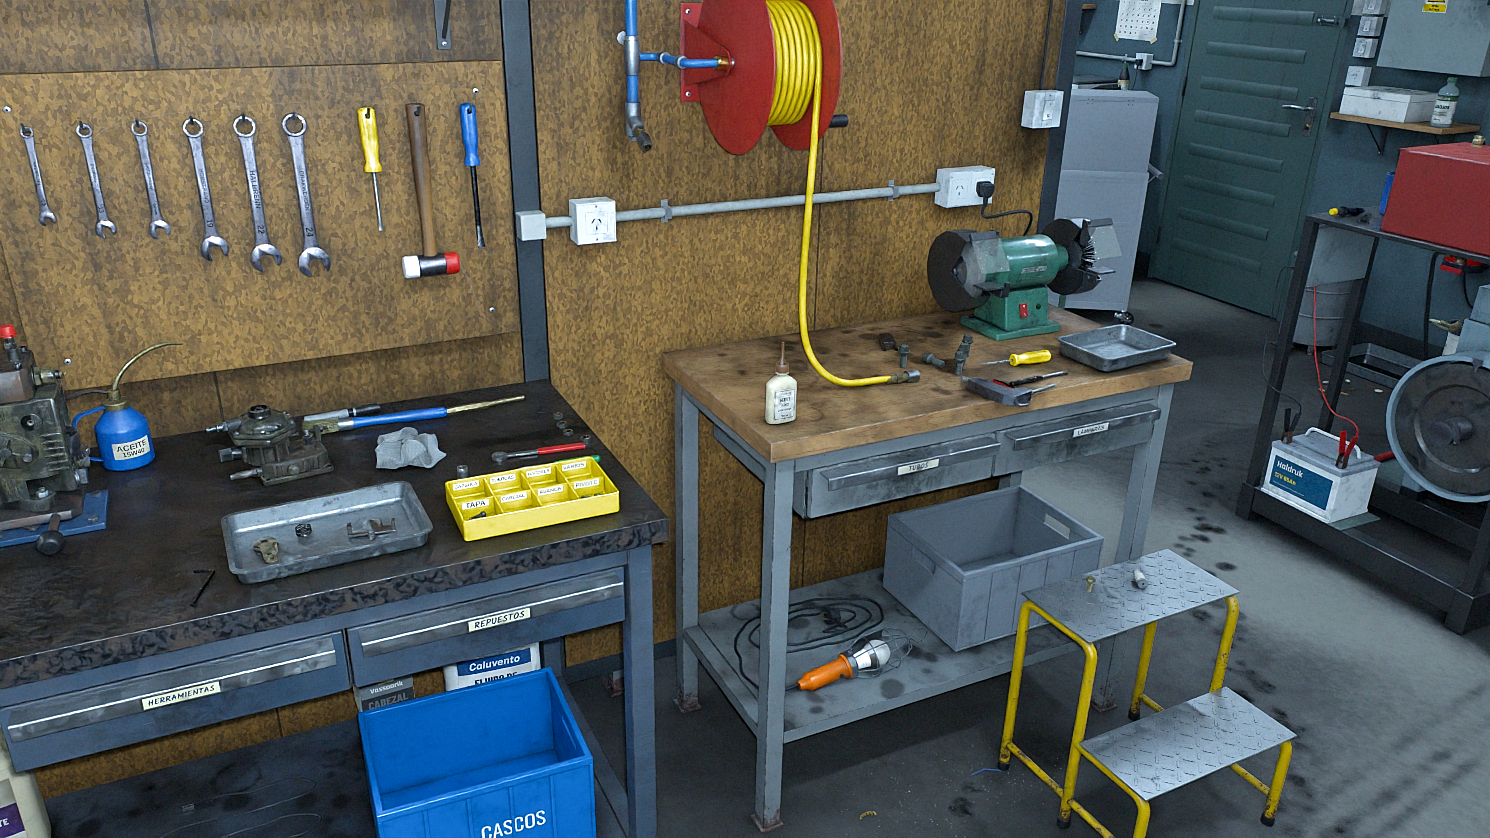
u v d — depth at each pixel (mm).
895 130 2337
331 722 2262
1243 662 2809
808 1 1897
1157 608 2207
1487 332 3109
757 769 2222
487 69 1889
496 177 1963
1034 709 2623
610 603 1700
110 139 1682
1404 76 4678
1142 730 2208
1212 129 5608
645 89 2064
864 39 2226
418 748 2042
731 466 2471
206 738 2154
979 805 2325
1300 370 4798
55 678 1369
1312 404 4435
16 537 1562
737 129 1940
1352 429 4206
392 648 1523
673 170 2148
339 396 2022
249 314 1864
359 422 1941
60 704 1373
